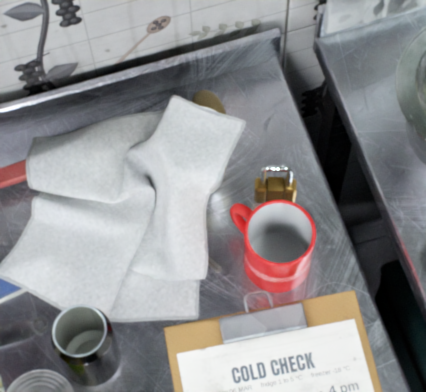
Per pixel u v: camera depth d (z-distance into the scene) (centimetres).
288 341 121.2
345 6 121.1
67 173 128.1
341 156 160.3
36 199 127.1
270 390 118.9
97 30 125.2
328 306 123.0
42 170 127.9
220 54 131.6
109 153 128.9
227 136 121.8
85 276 124.4
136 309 123.5
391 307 165.0
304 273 121.7
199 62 131.8
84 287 123.9
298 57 145.6
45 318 123.5
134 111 134.5
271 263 115.7
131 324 122.9
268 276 119.2
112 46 129.2
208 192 122.4
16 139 133.2
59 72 130.8
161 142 121.2
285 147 132.0
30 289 123.5
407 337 161.2
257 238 126.4
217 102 129.9
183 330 122.1
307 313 122.7
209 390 119.1
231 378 119.6
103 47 128.8
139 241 125.9
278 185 125.5
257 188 125.4
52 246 125.7
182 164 120.0
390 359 120.7
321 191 129.4
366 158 129.1
